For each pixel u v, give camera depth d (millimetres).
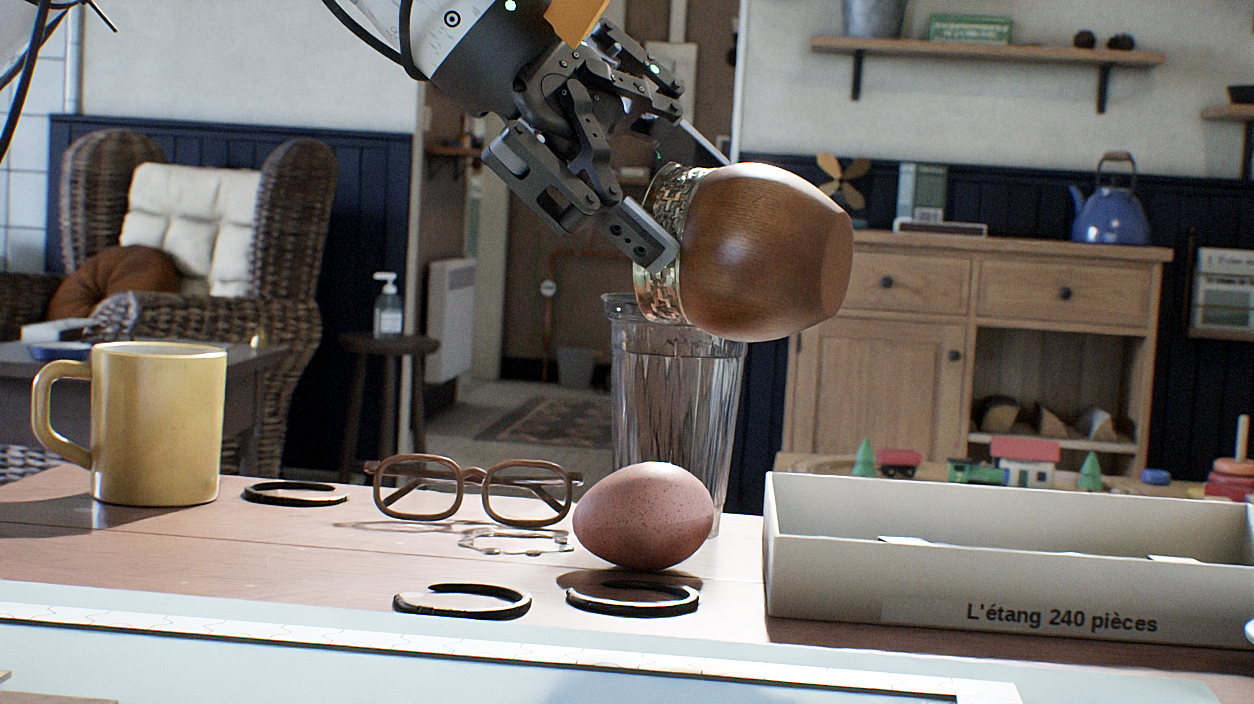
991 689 803
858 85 4822
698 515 1018
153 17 5019
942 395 4503
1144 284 4431
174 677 758
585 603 934
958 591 932
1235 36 4714
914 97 4814
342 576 976
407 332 5041
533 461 1147
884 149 4832
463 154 6755
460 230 7515
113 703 708
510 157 899
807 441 4548
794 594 937
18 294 4552
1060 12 4757
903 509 1140
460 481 1142
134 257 4519
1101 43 4752
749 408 4901
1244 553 1126
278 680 762
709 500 1031
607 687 781
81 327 3277
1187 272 4743
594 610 932
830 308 943
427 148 6767
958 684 808
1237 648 926
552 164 898
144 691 736
